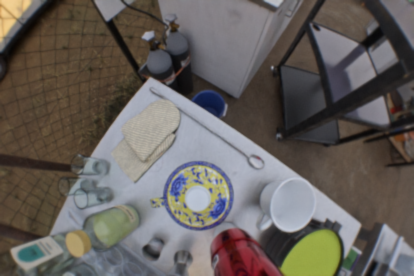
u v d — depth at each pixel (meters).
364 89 0.358
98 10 0.391
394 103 0.931
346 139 0.910
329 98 0.562
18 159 0.464
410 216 0.908
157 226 0.268
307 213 0.199
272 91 1.295
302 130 0.795
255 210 0.272
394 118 0.913
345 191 1.066
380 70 1.104
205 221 0.155
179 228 0.267
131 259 0.250
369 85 0.334
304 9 1.647
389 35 0.227
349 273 0.709
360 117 0.531
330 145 1.080
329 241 0.194
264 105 1.264
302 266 0.187
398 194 0.997
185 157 0.298
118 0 0.407
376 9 0.243
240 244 0.155
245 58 0.731
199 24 0.692
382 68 1.067
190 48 0.928
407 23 0.209
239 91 1.040
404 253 0.217
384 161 1.104
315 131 1.005
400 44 0.201
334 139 0.988
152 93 0.331
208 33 0.720
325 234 0.198
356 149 1.152
